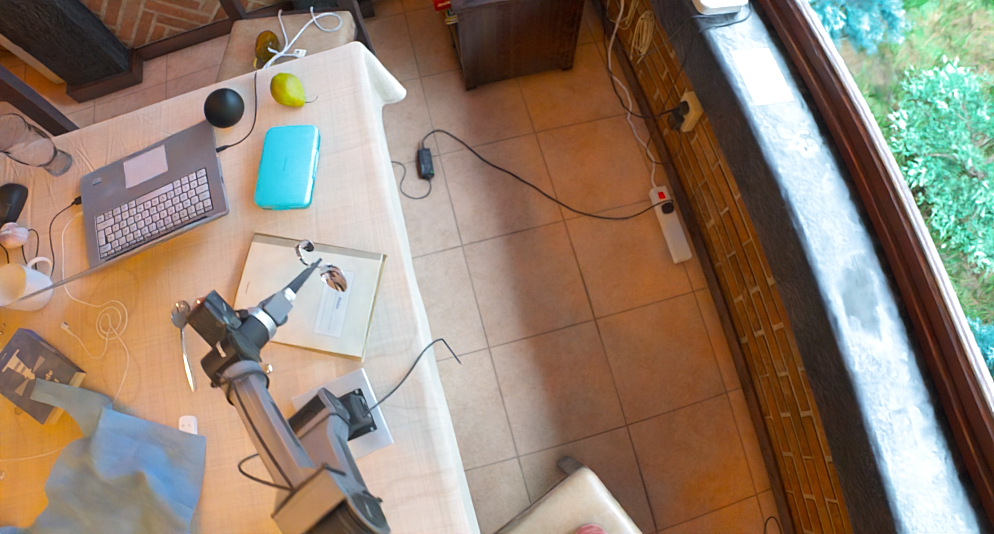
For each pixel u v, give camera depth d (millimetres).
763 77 1111
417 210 1816
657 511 1554
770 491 1567
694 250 1788
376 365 919
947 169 1936
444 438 886
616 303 1735
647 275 1762
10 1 1493
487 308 1726
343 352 905
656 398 1651
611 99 1947
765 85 1105
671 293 1745
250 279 939
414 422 892
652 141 1901
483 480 1579
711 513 1550
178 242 977
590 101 1943
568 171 1862
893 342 947
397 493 859
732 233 1517
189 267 963
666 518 1548
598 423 1630
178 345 921
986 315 1856
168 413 886
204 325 640
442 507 852
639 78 1879
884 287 979
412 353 922
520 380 1665
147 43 1952
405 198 1828
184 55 2010
